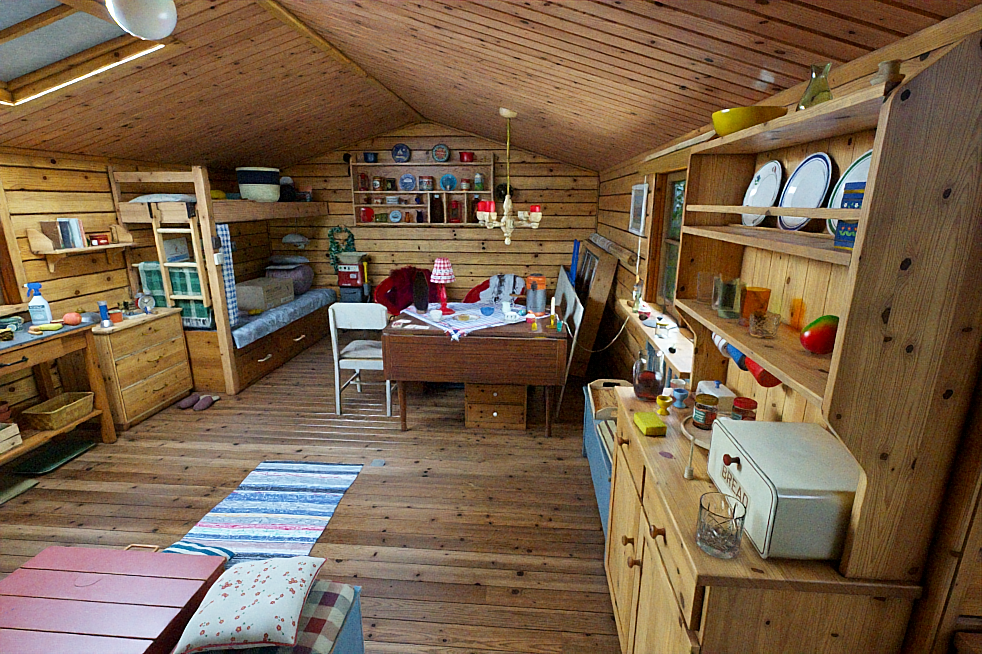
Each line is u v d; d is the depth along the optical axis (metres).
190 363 3.802
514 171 5.170
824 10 0.910
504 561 2.053
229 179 4.827
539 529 2.253
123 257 3.593
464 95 2.996
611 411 2.365
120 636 1.241
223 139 3.812
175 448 2.983
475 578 1.960
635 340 3.249
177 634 1.323
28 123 2.582
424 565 2.029
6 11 1.799
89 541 2.168
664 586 1.105
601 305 4.010
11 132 2.615
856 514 0.829
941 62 0.641
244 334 3.850
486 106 3.153
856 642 0.889
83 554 1.526
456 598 1.861
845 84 1.106
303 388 3.941
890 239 0.704
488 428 3.246
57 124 2.685
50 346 2.626
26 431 2.694
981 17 0.758
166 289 3.552
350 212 5.428
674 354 1.940
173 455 2.901
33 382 2.958
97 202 3.367
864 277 0.720
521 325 3.060
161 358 3.422
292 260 5.174
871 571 0.848
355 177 5.254
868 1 0.837
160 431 3.202
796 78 1.248
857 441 0.788
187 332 3.733
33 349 2.536
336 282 5.656
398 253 5.506
